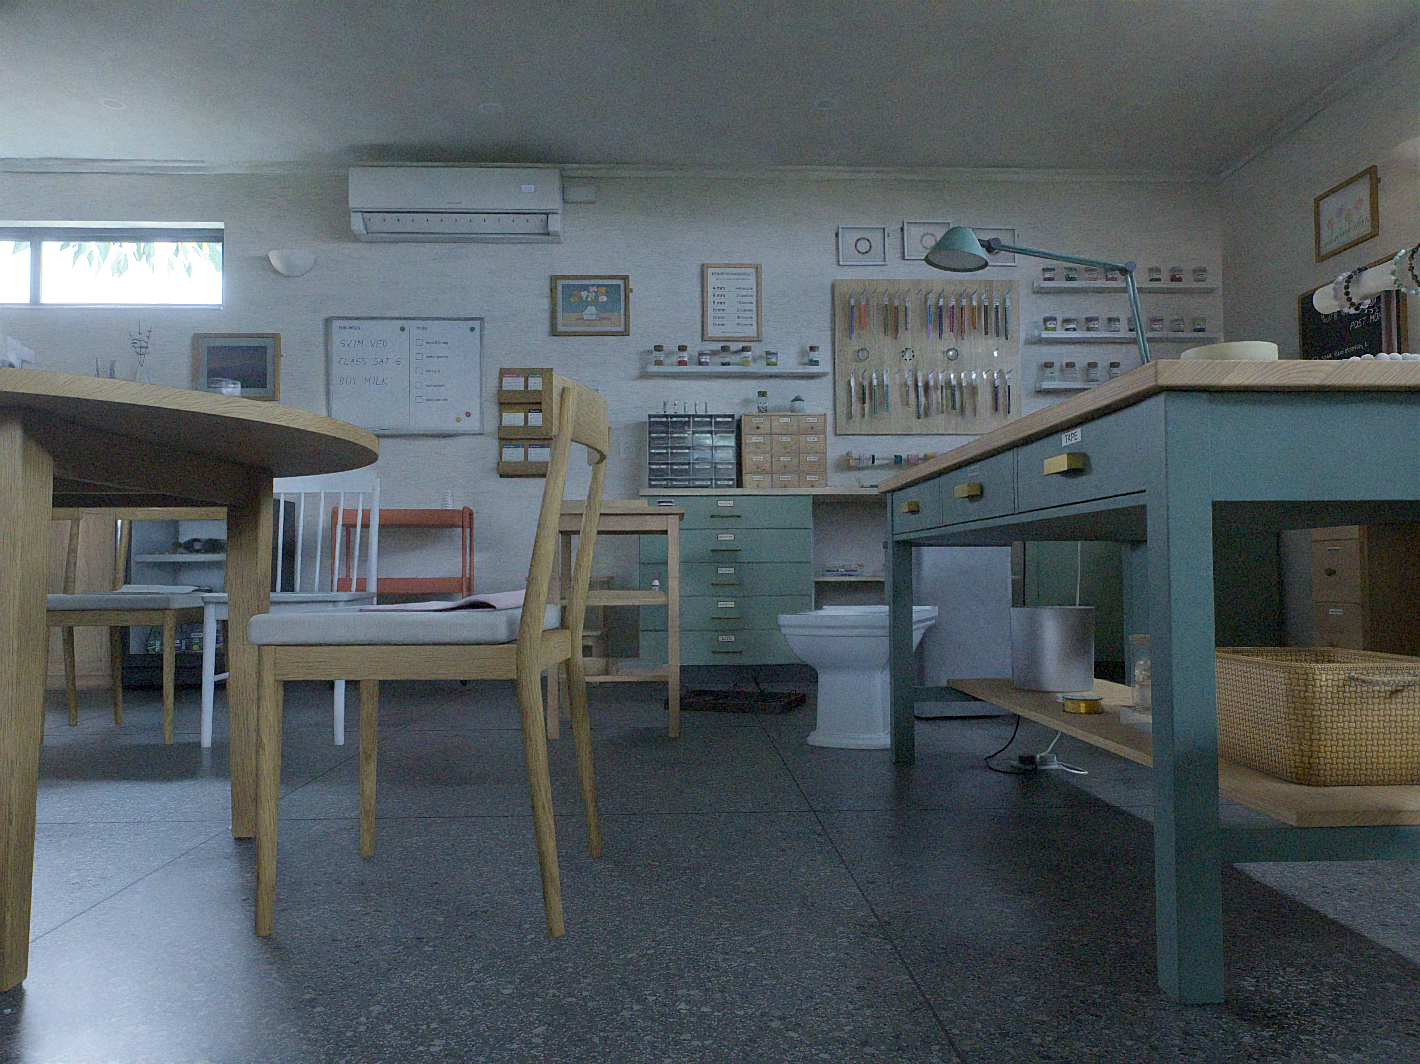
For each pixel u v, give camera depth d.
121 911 1.533
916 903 1.547
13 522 1.233
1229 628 4.692
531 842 1.913
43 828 2.044
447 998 1.211
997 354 5.186
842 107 4.518
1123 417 1.327
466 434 5.086
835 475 5.153
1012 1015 1.154
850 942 1.385
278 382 5.035
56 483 1.762
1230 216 5.195
